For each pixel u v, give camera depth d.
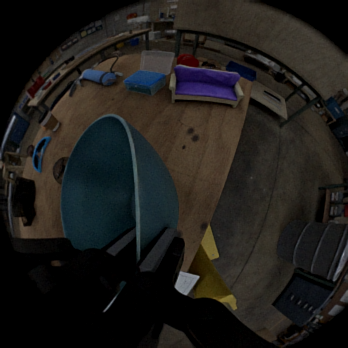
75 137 0.235
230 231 1.066
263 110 1.436
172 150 0.278
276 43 0.340
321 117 2.080
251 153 1.245
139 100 0.287
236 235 1.069
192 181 0.274
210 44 1.482
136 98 0.287
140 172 0.052
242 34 0.388
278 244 1.118
